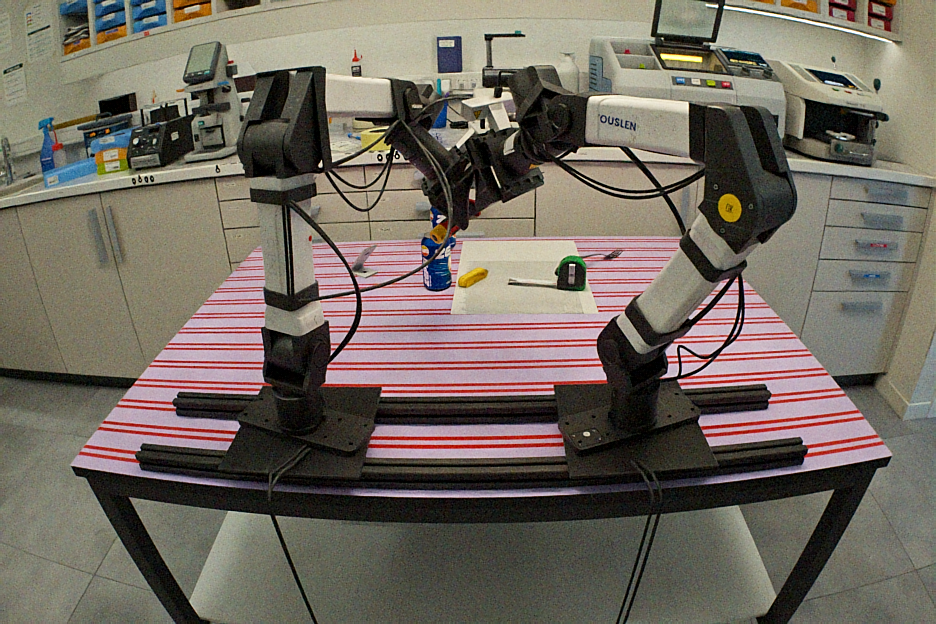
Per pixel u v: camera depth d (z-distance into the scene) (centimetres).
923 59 139.3
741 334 99.0
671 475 66.5
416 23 191.2
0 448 170.2
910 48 145.4
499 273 128.7
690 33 184.8
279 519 122.3
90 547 133.8
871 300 167.0
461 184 89.8
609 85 155.7
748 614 90.5
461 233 165.7
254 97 61.0
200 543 140.7
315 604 100.9
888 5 148.8
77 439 179.9
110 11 166.3
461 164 87.3
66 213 169.9
